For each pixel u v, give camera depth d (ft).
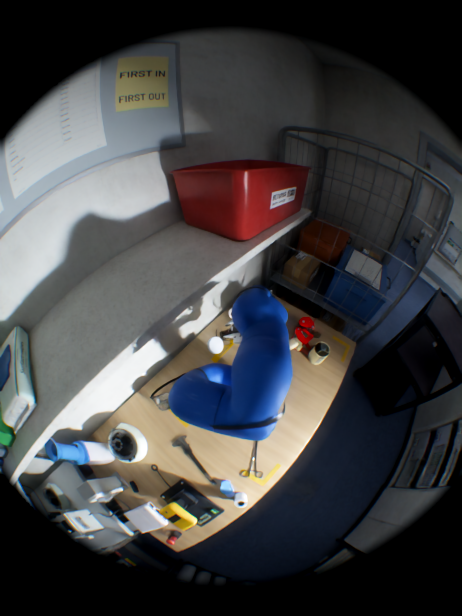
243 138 1.332
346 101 1.262
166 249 1.125
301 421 1.814
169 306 0.791
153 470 1.387
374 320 5.947
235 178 0.771
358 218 3.448
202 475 1.406
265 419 0.606
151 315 0.760
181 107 0.685
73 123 0.263
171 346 2.355
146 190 1.045
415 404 2.119
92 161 0.580
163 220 1.329
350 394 4.253
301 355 2.422
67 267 0.846
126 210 1.019
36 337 0.660
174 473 1.396
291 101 1.240
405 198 2.132
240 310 0.967
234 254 1.039
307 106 1.484
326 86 1.146
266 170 0.794
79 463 0.870
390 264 8.651
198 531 0.779
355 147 2.182
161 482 1.283
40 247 0.601
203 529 0.814
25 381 0.384
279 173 0.926
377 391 3.607
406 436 2.688
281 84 0.896
